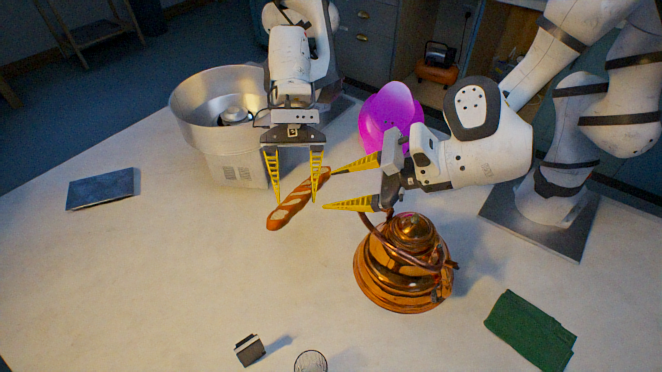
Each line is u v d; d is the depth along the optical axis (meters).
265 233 1.012
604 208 1.074
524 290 0.893
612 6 0.496
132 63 3.143
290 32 0.710
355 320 0.841
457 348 0.798
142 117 2.599
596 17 0.508
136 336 0.816
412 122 1.099
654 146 1.807
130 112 2.641
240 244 0.987
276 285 0.903
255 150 0.946
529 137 0.526
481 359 0.782
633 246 0.981
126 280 0.913
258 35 3.129
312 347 0.799
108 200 1.098
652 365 0.773
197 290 0.894
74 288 0.898
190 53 3.269
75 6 3.111
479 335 0.817
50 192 1.121
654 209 2.003
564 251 0.954
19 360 0.781
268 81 0.769
